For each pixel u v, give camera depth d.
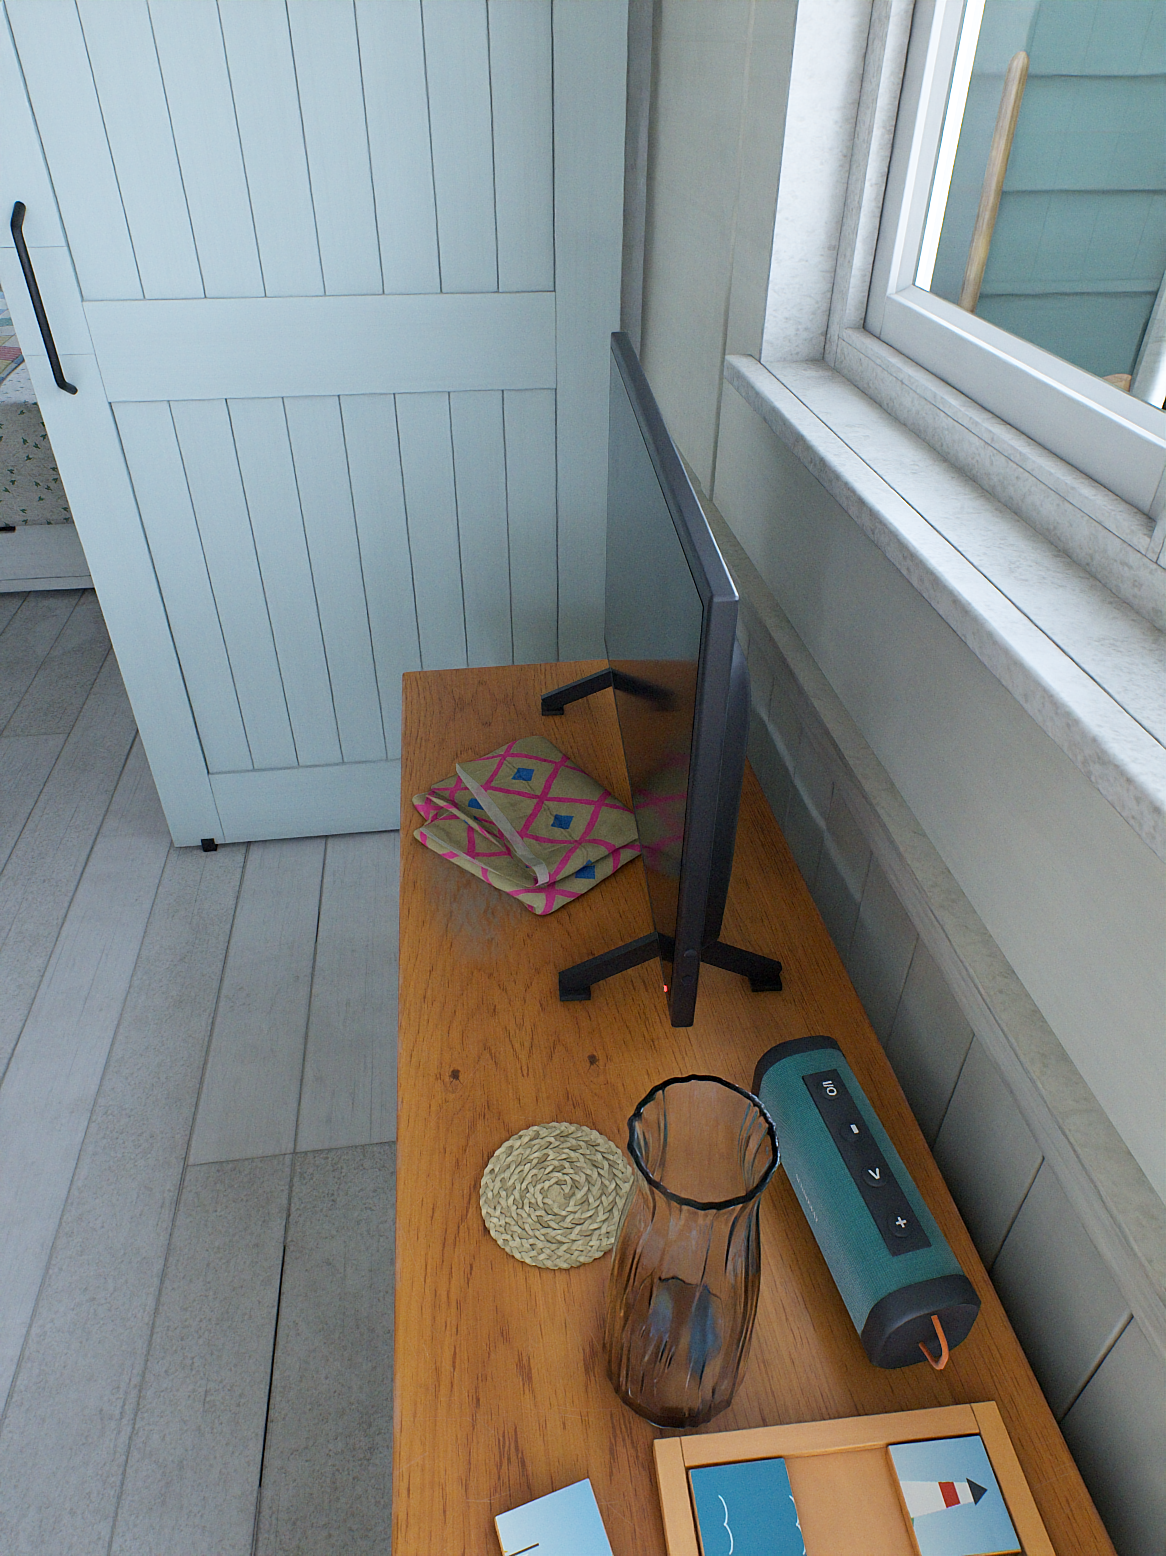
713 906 0.695
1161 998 0.501
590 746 1.044
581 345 1.564
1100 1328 0.560
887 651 0.789
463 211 1.443
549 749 1.013
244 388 1.534
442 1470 0.518
